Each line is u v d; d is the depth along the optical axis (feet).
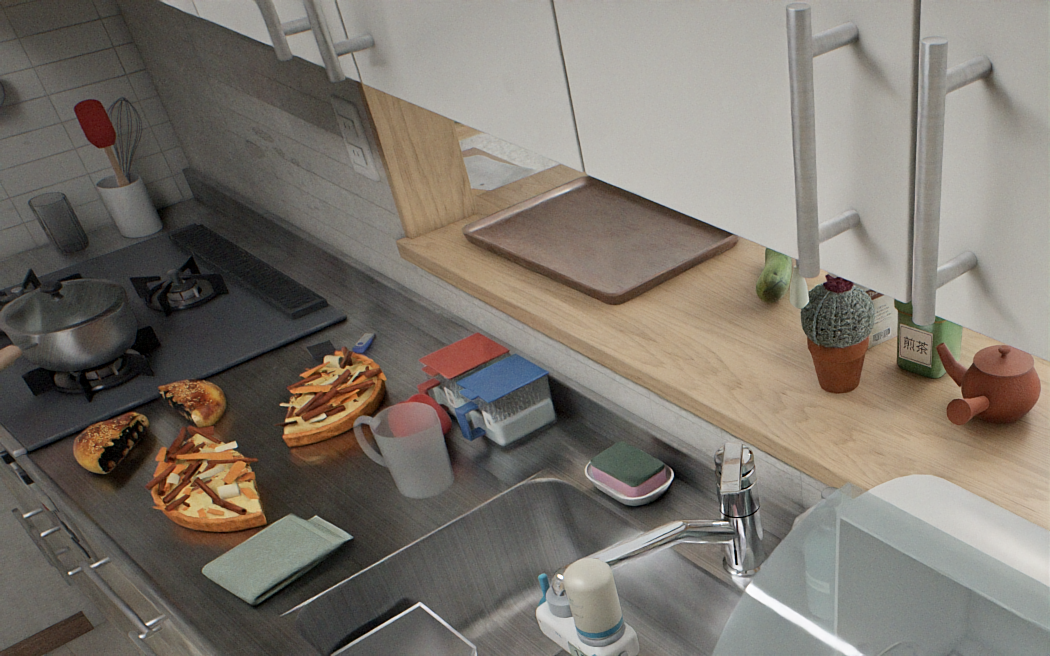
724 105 2.098
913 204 1.934
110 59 6.964
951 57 1.703
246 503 5.007
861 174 1.960
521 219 5.946
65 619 8.440
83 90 6.938
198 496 5.035
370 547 4.906
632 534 5.028
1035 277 1.826
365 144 5.605
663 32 2.101
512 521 5.274
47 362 5.630
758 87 2.013
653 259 5.575
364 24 2.823
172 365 5.999
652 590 5.187
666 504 5.079
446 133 5.714
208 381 5.935
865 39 1.793
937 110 1.616
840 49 1.839
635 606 5.390
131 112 7.183
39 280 6.753
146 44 6.896
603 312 5.244
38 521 7.473
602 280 5.426
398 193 5.678
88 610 8.549
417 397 5.312
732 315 5.195
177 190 7.600
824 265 2.156
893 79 1.799
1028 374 4.373
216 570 4.715
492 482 5.230
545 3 2.290
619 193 6.121
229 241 6.979
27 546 7.996
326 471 5.323
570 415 5.603
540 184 6.327
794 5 1.695
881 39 1.772
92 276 6.775
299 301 6.405
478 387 5.279
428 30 2.640
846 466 4.323
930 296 1.832
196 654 5.287
